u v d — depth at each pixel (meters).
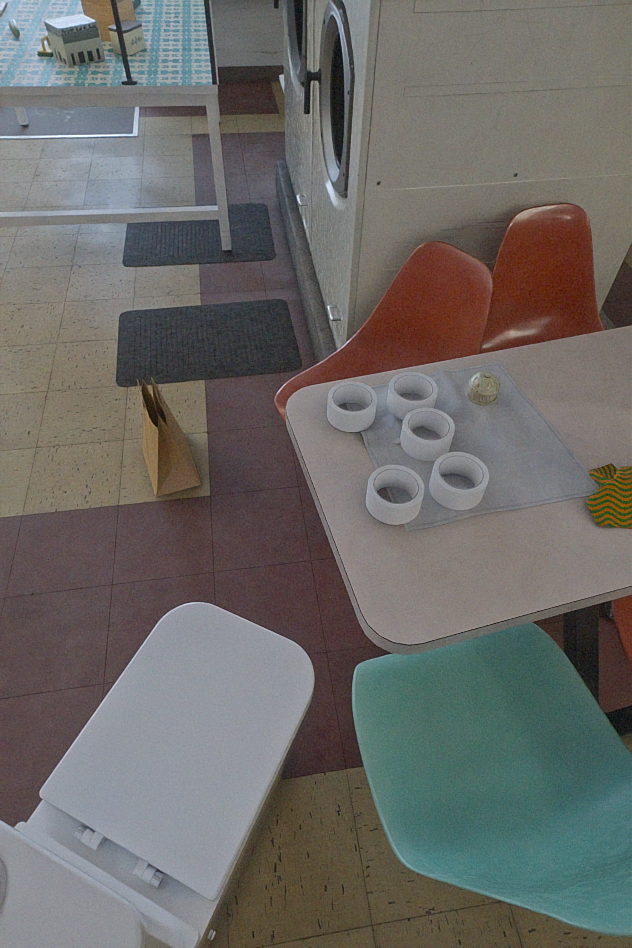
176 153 3.757
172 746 1.099
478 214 1.743
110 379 2.397
